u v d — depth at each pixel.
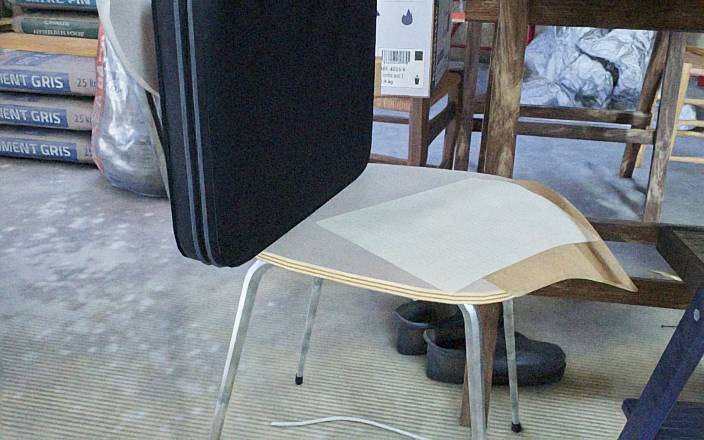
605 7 1.004
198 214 0.594
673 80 1.933
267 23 0.599
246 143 0.600
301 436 1.073
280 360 1.270
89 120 2.191
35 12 2.571
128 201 2.018
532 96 3.235
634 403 0.841
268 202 0.662
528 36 4.051
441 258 0.670
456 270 0.647
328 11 0.712
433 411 1.143
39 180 2.166
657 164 1.974
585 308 1.499
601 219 1.300
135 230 1.815
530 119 3.199
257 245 0.657
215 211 0.584
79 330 1.345
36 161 2.347
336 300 1.494
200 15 0.518
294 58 0.660
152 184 1.991
